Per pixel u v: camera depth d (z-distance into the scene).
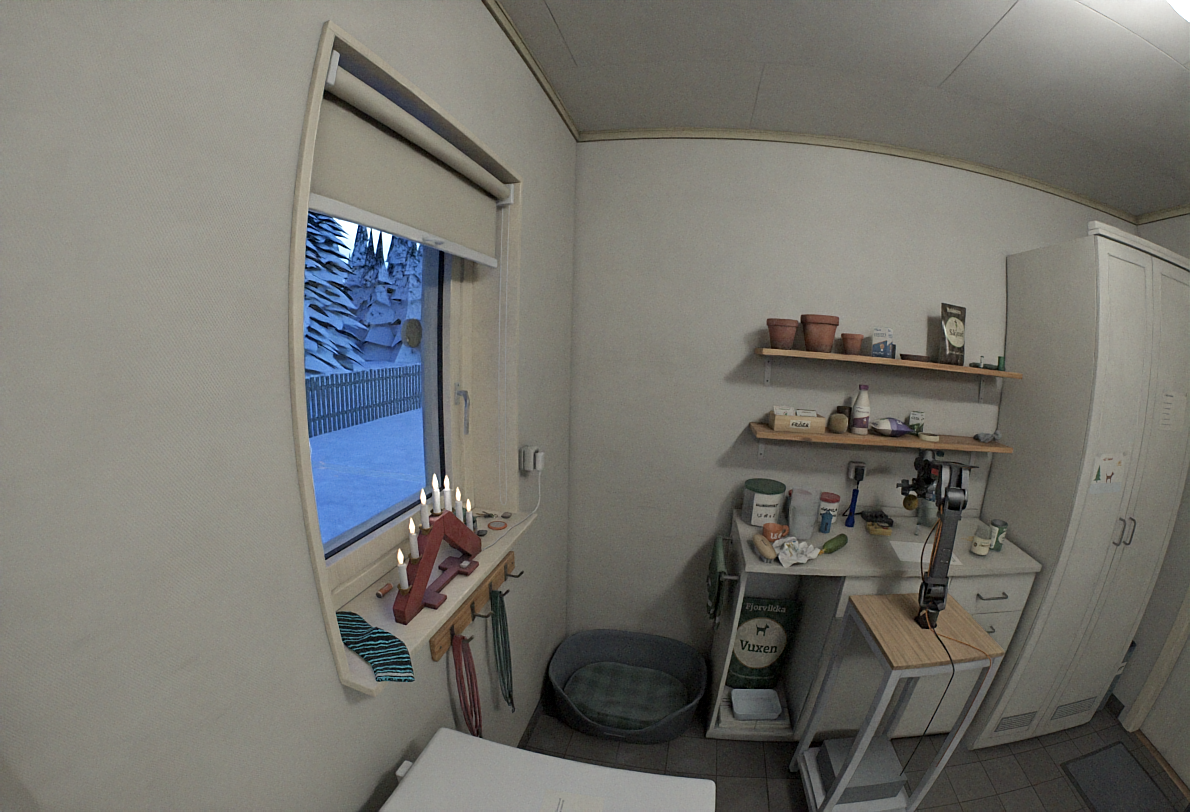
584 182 1.780
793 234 1.614
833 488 1.731
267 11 0.340
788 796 1.214
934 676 1.237
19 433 0.191
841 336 1.571
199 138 0.324
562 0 0.876
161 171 0.293
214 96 0.323
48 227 0.194
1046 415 1.149
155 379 0.332
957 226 1.412
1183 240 0.758
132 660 0.280
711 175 1.652
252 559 0.461
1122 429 0.858
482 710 1.157
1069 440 1.011
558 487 1.842
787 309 1.672
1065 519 0.990
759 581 1.852
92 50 0.169
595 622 2.097
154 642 0.310
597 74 1.261
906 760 1.236
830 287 1.612
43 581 0.202
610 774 0.650
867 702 1.318
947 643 0.886
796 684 1.548
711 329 1.760
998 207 1.332
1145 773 0.525
